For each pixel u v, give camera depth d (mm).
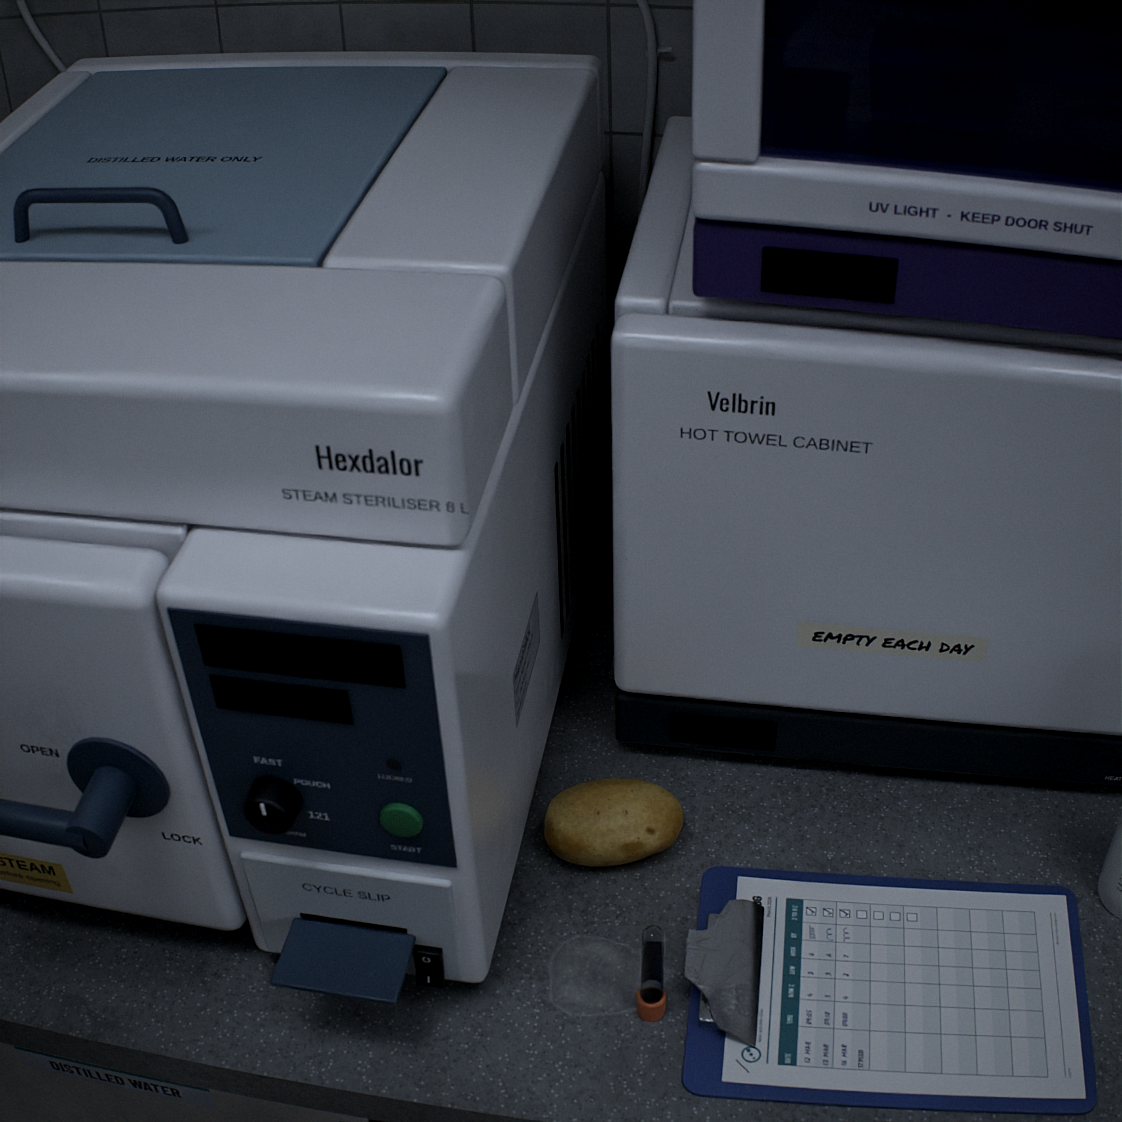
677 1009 820
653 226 859
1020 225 688
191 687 693
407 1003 830
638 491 829
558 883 896
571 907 881
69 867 818
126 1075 892
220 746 717
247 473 662
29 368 656
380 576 661
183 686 697
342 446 643
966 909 860
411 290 693
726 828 926
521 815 883
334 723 690
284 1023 820
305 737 700
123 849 795
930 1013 803
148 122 893
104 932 872
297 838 753
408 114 875
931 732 912
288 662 667
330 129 862
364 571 665
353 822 735
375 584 657
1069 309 715
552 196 805
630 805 881
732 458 803
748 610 870
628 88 1022
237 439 651
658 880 895
